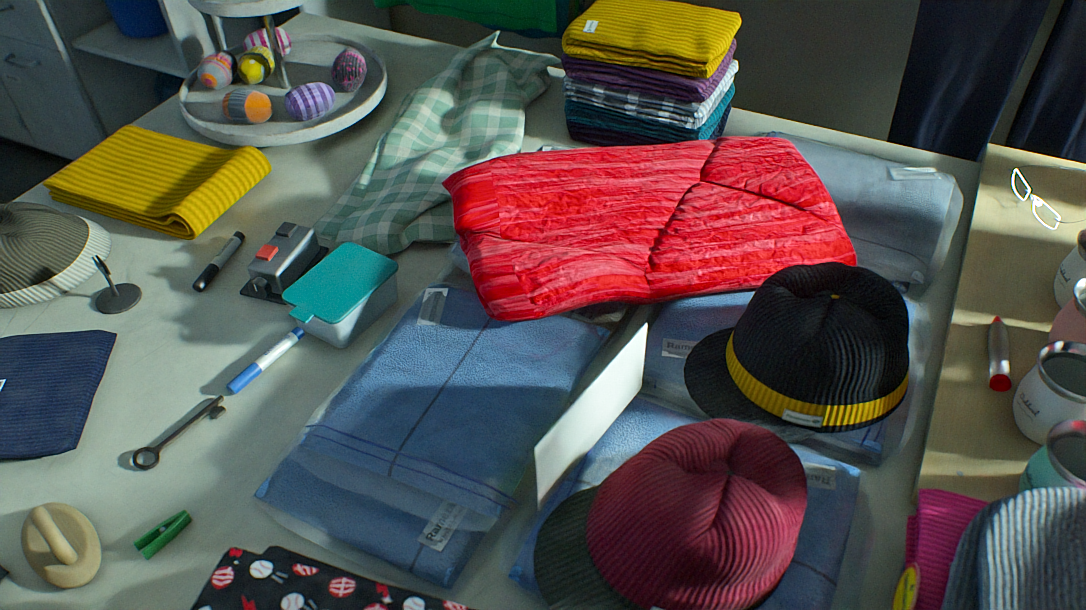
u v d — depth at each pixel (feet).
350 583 2.543
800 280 3.092
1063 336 3.250
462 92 5.023
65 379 3.487
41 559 2.908
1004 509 2.412
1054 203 4.100
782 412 3.052
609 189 3.770
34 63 7.641
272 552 2.741
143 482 3.206
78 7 7.395
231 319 3.834
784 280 3.101
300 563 2.713
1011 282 3.704
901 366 3.054
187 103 5.006
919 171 4.203
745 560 2.455
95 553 2.939
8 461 3.291
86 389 3.450
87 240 4.112
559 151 3.933
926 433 3.159
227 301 3.921
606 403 2.915
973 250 3.864
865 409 3.006
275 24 7.135
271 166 4.707
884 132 5.999
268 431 3.368
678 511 2.541
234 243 4.153
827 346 2.875
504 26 5.845
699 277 3.468
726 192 3.739
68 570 2.877
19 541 3.035
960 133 4.960
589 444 2.946
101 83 7.828
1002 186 4.207
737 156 3.920
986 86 4.735
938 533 2.535
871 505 3.062
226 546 3.001
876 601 2.799
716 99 4.532
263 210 4.417
